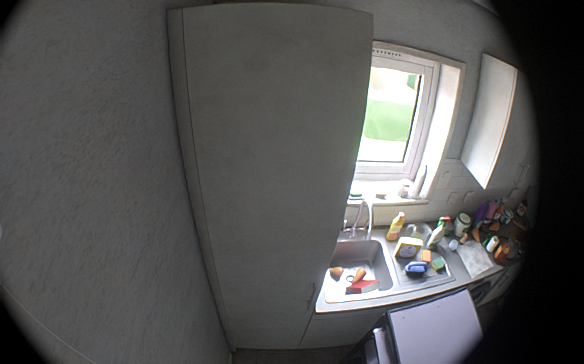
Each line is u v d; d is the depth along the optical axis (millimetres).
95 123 333
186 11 533
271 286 1065
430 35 963
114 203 392
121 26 361
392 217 1571
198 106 663
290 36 556
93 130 329
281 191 788
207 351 961
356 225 1484
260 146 713
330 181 758
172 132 667
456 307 835
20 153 185
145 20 443
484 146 1038
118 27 352
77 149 293
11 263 154
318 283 1042
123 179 424
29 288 172
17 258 165
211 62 601
